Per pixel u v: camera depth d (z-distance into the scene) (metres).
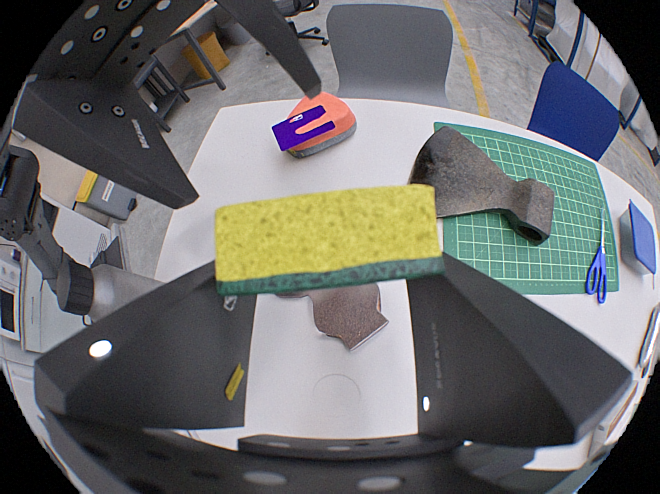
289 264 0.060
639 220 0.192
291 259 0.060
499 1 1.853
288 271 0.060
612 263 0.253
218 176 0.451
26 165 0.092
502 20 1.585
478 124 0.387
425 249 0.059
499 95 1.238
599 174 0.303
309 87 0.067
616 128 0.317
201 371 0.055
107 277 0.201
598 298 0.245
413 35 0.576
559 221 0.308
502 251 0.320
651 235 0.165
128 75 0.066
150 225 1.421
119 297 0.207
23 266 0.532
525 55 1.340
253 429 0.314
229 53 1.918
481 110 1.224
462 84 1.305
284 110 0.470
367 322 0.300
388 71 0.737
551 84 0.438
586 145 0.510
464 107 1.248
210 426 0.052
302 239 0.060
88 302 0.170
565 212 0.308
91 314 0.180
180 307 0.050
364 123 0.425
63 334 0.843
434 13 0.472
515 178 0.344
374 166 0.396
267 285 0.059
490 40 1.443
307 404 0.315
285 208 0.062
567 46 0.858
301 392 0.322
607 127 0.360
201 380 0.054
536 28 1.525
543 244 0.306
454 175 0.353
